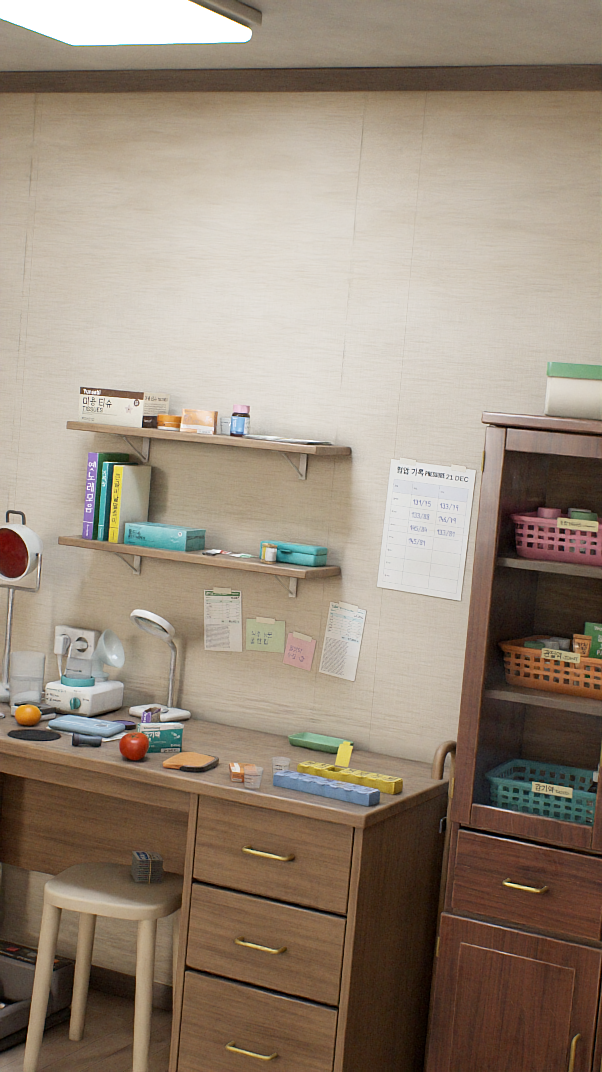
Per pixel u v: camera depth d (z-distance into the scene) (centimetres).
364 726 401.2
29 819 441.2
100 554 433.4
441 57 372.2
